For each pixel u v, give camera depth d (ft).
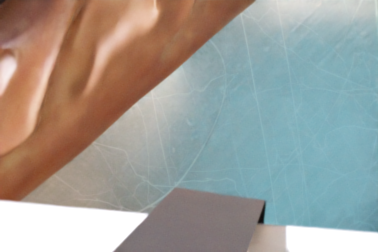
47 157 0.940
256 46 1.099
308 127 1.140
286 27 1.106
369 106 1.162
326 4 1.117
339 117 1.151
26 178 0.941
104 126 0.972
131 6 0.938
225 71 1.092
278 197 1.145
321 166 1.156
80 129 0.945
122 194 1.080
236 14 1.003
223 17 0.985
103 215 0.203
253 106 1.112
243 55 1.096
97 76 0.934
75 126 0.941
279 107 1.123
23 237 0.185
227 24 1.082
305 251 0.190
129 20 0.937
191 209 0.193
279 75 1.115
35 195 1.048
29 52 0.912
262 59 1.104
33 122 0.915
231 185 1.122
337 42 1.131
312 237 0.200
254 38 1.096
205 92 1.089
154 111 1.074
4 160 0.926
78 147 0.961
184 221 0.180
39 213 0.200
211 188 1.114
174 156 1.092
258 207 0.204
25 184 0.946
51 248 0.182
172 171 1.095
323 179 1.160
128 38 0.934
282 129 1.130
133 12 0.938
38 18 0.917
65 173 1.054
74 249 0.182
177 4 0.943
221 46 1.085
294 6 1.105
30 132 0.917
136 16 0.937
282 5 1.099
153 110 1.073
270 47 1.105
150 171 1.086
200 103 1.090
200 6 0.963
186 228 0.175
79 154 1.055
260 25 1.095
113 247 0.184
